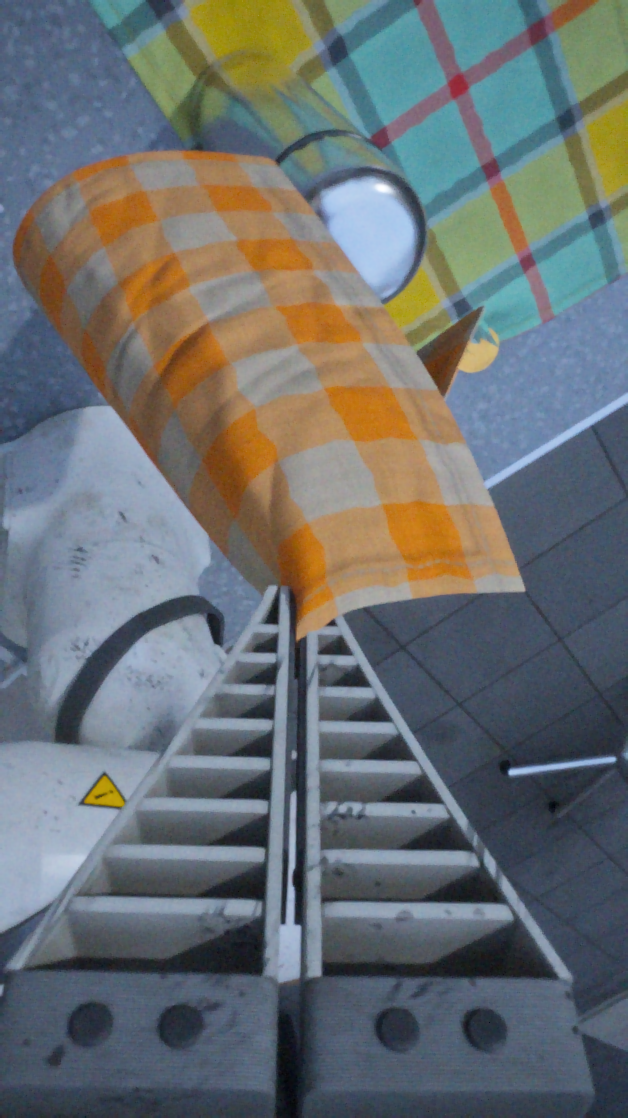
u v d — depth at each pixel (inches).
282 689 5.35
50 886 13.52
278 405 7.22
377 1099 3.50
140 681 18.29
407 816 4.60
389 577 6.29
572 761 93.33
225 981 3.76
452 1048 3.58
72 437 23.65
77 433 23.72
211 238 9.10
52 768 14.65
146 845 4.34
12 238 21.03
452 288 24.92
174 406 7.84
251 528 6.76
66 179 10.17
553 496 71.07
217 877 4.40
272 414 7.15
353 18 19.88
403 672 80.26
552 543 74.56
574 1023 3.70
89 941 4.19
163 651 18.35
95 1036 3.52
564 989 3.82
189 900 4.09
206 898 4.52
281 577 6.50
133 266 8.98
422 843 4.75
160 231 9.22
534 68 21.63
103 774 14.99
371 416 7.33
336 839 4.72
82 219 9.70
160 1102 3.50
